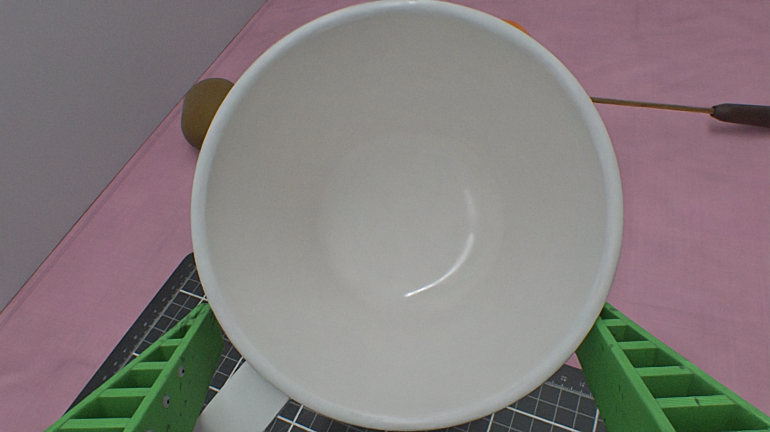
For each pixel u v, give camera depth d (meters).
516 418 0.276
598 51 0.476
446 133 0.184
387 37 0.132
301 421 0.290
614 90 0.438
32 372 0.335
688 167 0.374
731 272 0.316
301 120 0.153
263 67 0.124
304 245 0.177
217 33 0.548
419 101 0.167
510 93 0.139
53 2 0.369
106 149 0.436
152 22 0.461
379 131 0.185
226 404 0.128
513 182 0.170
